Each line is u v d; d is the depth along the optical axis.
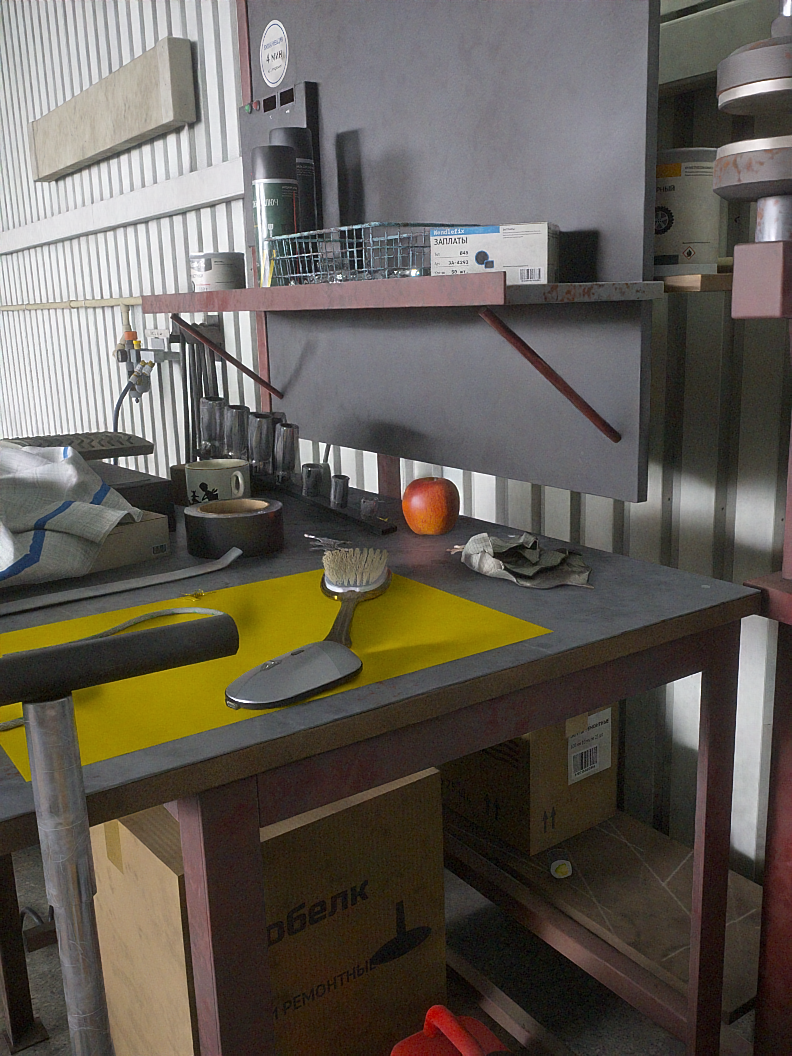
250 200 1.685
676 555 1.538
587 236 1.093
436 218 1.308
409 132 1.328
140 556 1.070
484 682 0.720
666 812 1.641
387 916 1.212
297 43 1.525
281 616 0.866
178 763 0.592
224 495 1.212
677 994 1.196
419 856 1.230
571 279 1.123
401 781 1.202
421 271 1.180
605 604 0.871
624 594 0.899
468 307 1.282
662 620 0.826
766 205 0.780
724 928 0.980
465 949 1.656
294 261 1.383
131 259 3.224
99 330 3.600
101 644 0.541
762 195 0.773
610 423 1.108
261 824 0.644
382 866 1.192
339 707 0.667
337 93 1.455
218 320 2.741
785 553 0.919
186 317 2.928
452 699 0.705
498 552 0.990
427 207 1.321
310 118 1.503
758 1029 1.035
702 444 1.444
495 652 0.762
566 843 1.506
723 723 0.920
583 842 1.508
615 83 1.027
